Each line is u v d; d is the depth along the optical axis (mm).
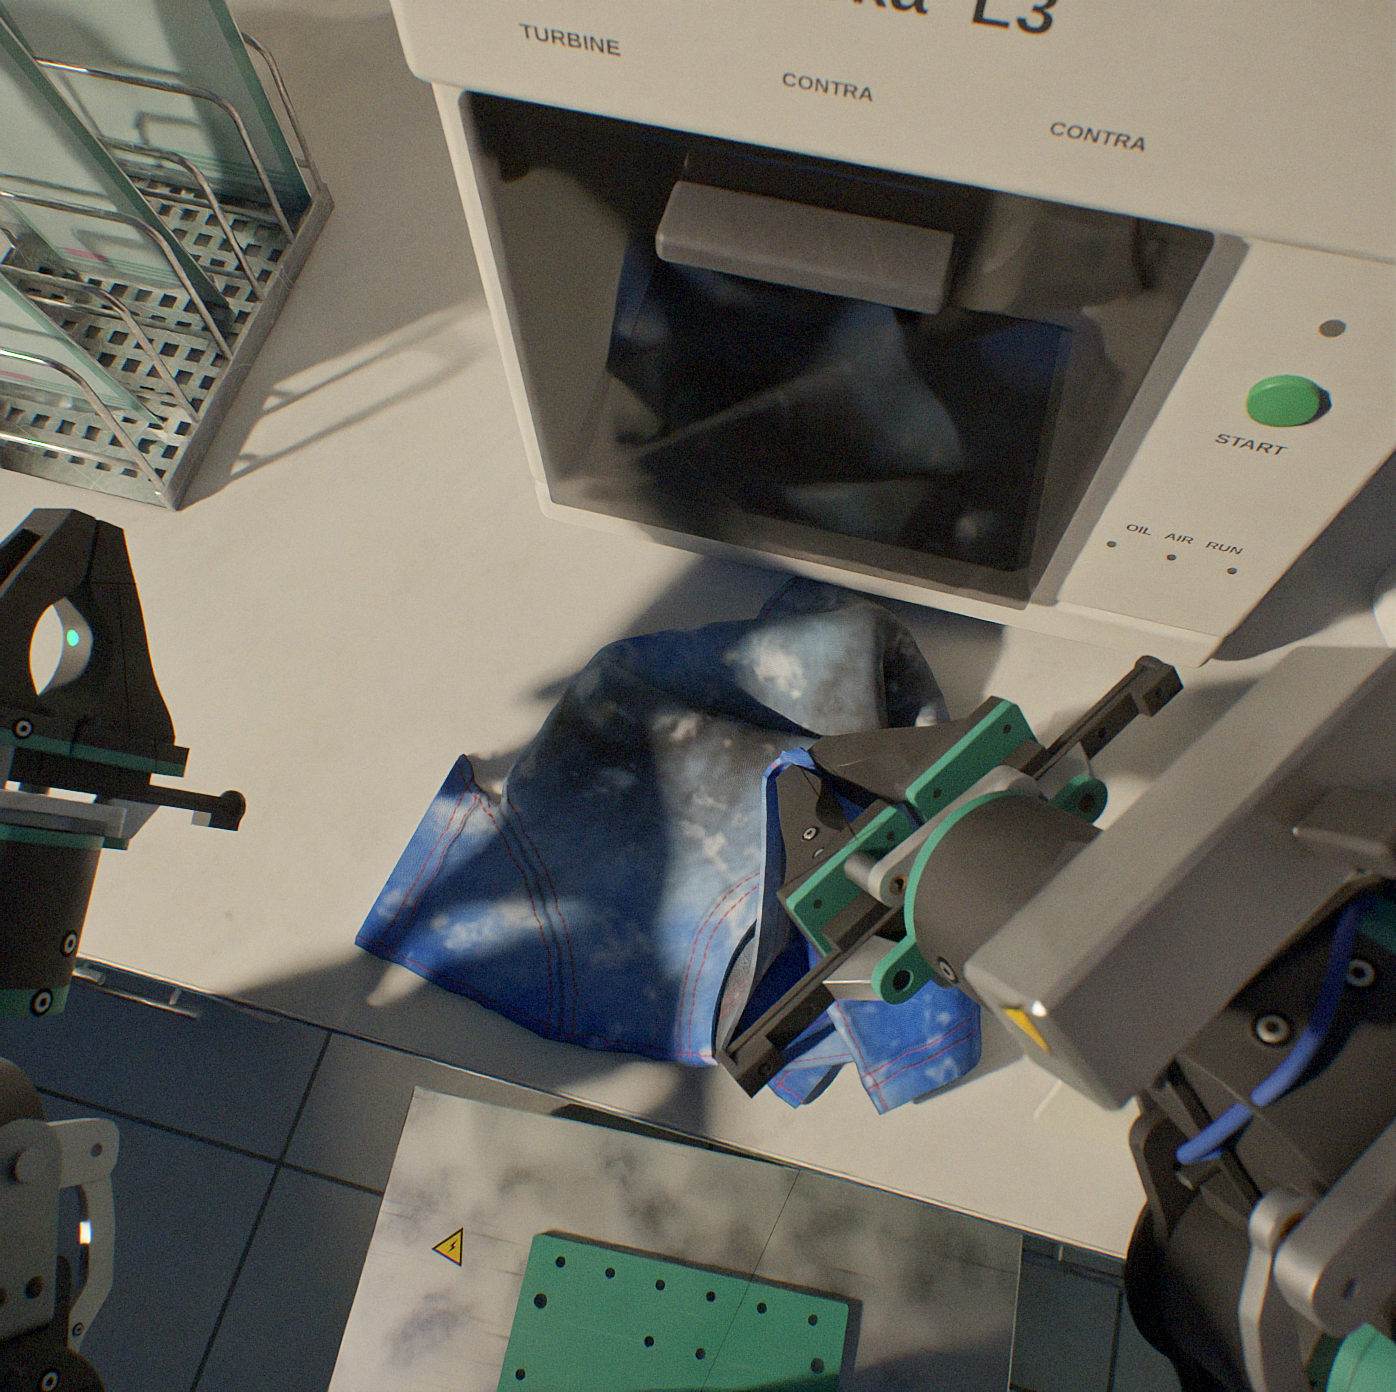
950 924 299
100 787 376
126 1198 1271
